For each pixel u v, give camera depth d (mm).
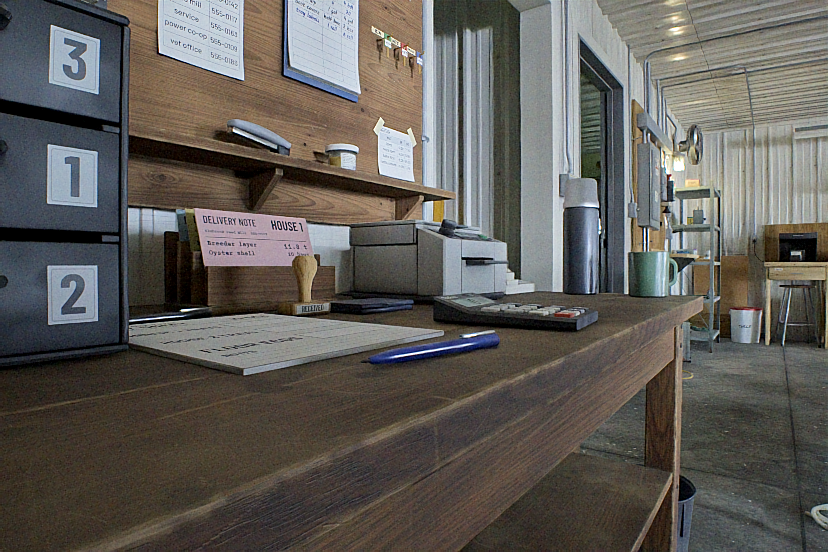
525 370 309
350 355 361
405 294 835
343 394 251
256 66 994
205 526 133
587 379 401
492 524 802
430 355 347
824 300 5048
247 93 979
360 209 1248
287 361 318
